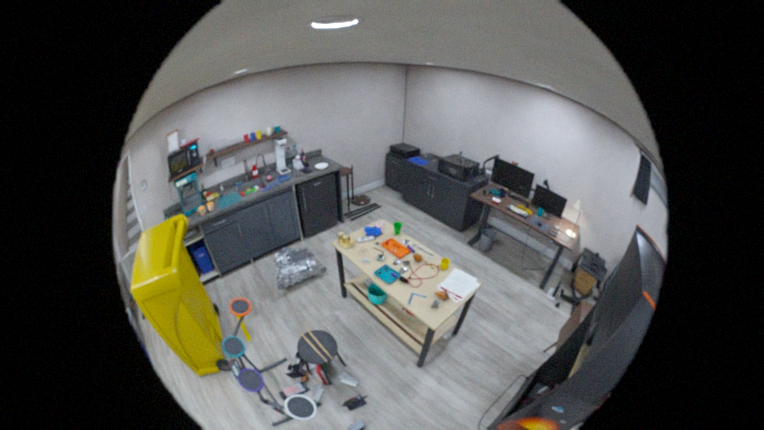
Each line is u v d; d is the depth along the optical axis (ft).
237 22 0.860
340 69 10.390
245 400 4.731
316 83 9.991
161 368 3.626
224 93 7.168
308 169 10.523
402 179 14.673
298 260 8.968
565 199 8.345
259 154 9.377
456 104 11.766
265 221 9.406
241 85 7.555
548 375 4.901
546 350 6.368
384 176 15.928
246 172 9.449
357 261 6.857
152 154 5.515
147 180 5.717
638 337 1.129
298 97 9.770
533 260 10.617
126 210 6.836
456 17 1.347
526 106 9.019
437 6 1.127
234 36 1.213
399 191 15.551
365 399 5.614
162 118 5.214
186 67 1.365
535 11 0.637
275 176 9.998
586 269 7.789
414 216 13.346
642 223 5.708
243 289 8.517
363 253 7.139
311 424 4.655
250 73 7.292
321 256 10.516
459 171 11.084
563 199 8.423
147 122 4.450
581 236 8.990
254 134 8.651
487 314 8.221
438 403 5.506
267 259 10.088
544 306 8.280
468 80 10.602
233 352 4.121
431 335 5.464
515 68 4.212
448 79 11.397
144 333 4.430
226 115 7.765
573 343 4.142
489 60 4.085
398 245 7.476
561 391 2.439
